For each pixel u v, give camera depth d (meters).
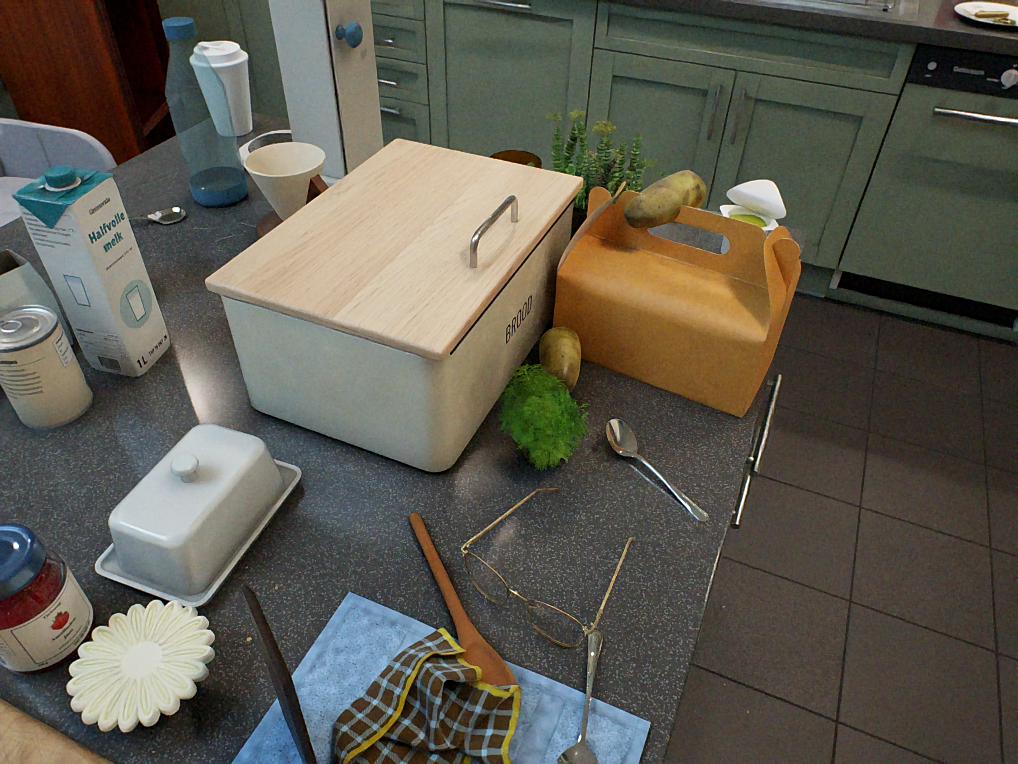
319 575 0.669
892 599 1.707
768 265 0.755
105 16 2.285
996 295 2.311
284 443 0.790
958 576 1.757
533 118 2.594
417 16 2.536
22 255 1.054
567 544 0.699
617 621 0.639
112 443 0.785
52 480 0.746
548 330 0.867
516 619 0.639
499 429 0.811
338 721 0.555
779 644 1.618
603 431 0.812
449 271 0.729
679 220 0.810
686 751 1.445
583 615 0.643
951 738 1.473
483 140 2.727
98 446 0.782
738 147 2.358
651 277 0.824
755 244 0.781
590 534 0.708
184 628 0.585
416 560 0.682
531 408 0.720
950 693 1.542
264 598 0.650
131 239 0.807
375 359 0.680
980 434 2.115
